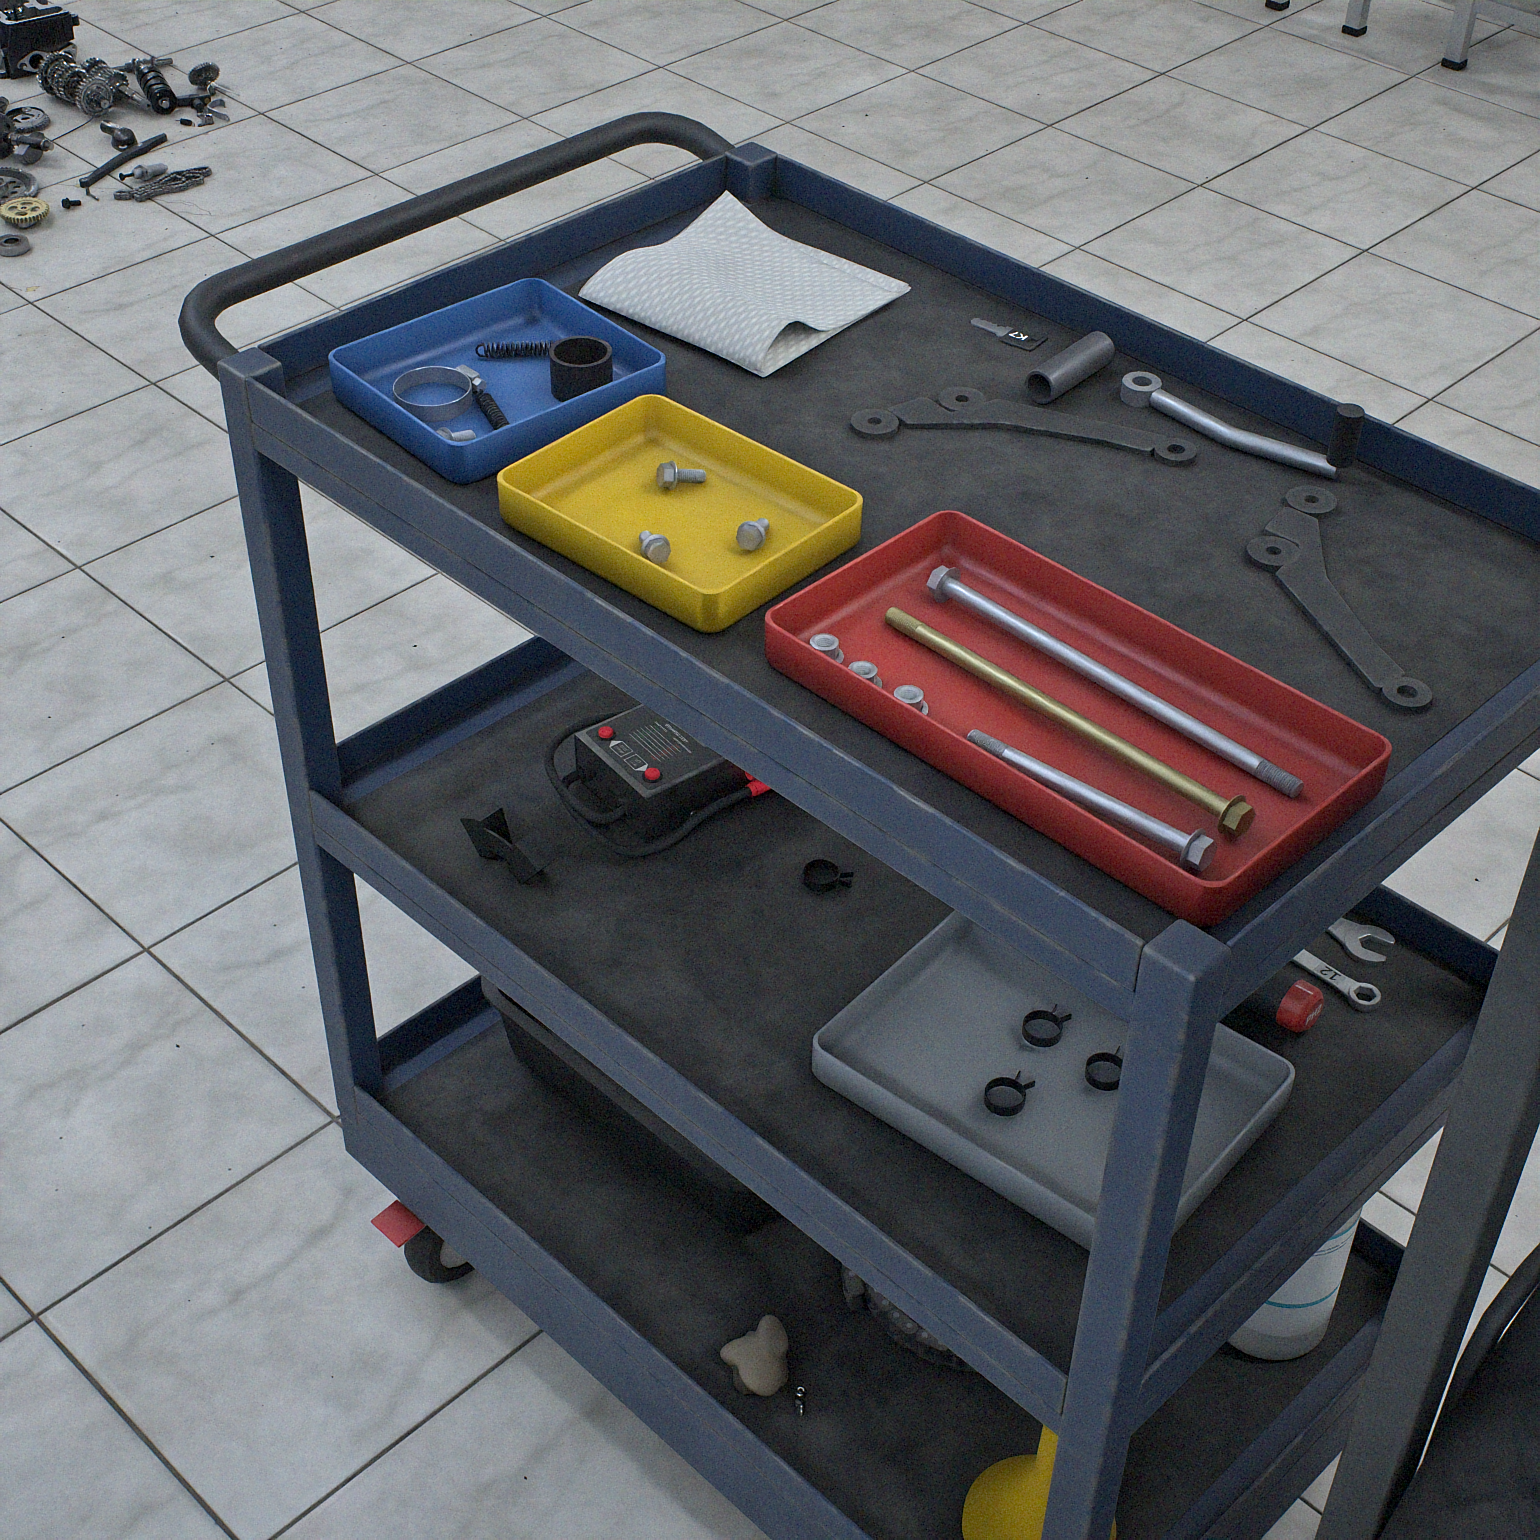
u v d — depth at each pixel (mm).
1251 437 1323
